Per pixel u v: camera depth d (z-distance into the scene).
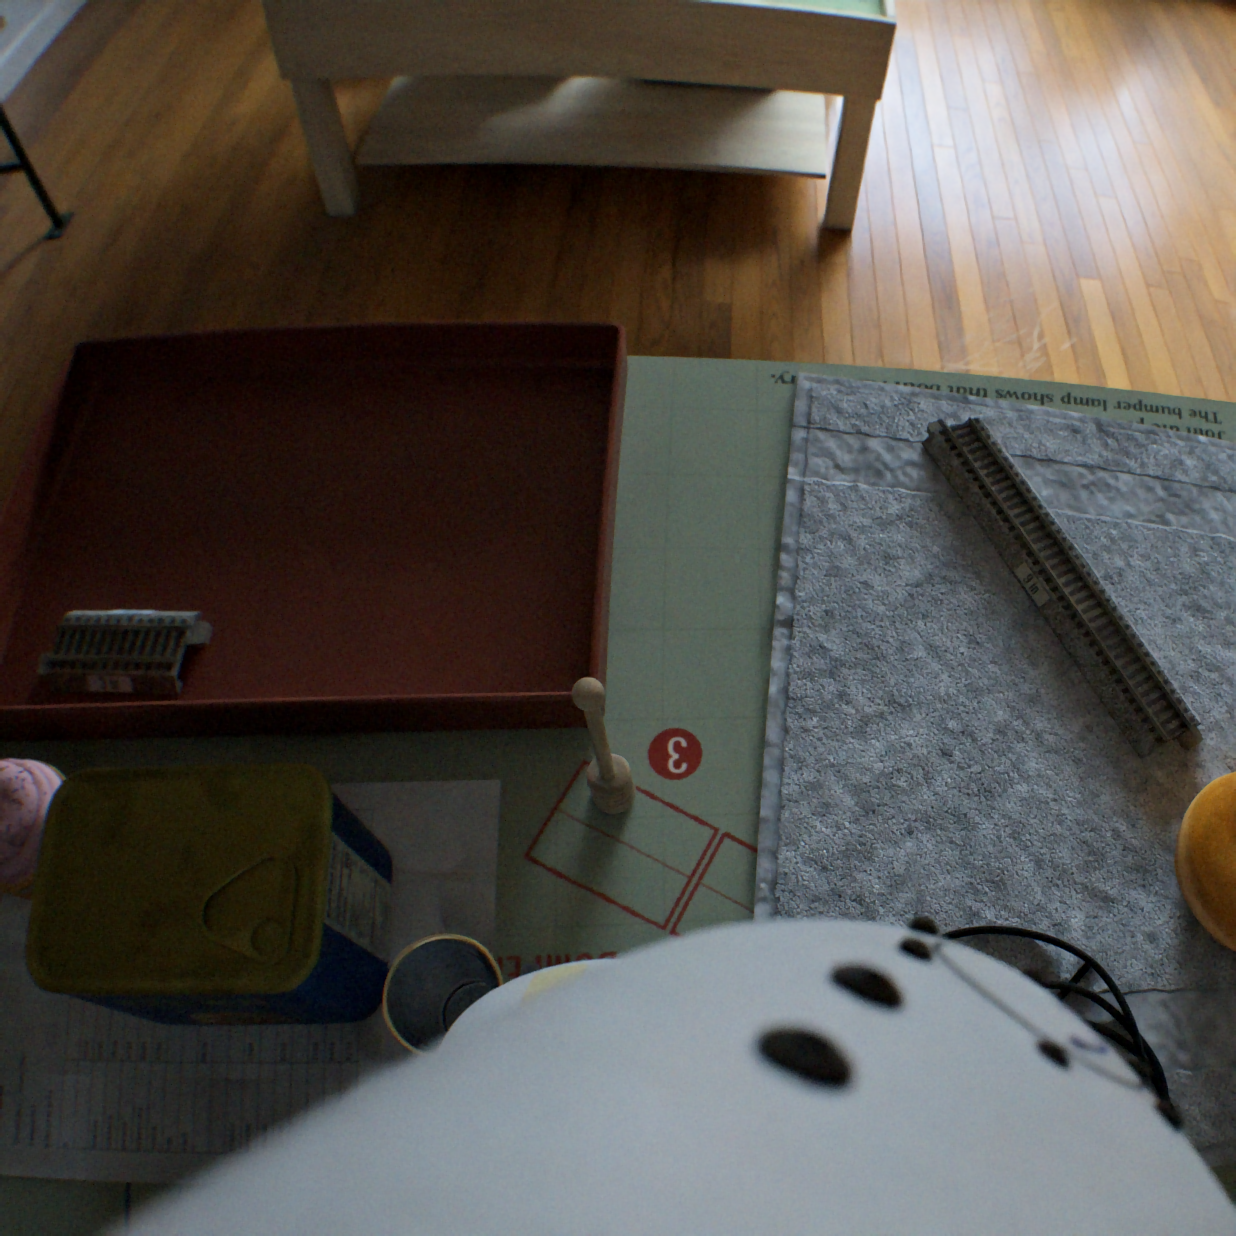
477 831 0.402
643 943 0.404
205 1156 0.311
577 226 1.682
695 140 1.736
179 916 0.277
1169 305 2.034
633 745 0.440
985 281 1.902
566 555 0.466
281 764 0.308
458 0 1.228
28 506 0.372
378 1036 0.354
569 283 1.616
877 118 2.071
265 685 0.394
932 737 0.480
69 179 1.410
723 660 0.471
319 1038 0.346
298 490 0.437
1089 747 0.502
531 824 0.411
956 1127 0.052
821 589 0.498
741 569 0.495
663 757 0.442
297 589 0.417
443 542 0.449
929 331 1.794
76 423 0.408
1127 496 0.585
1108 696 0.512
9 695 0.348
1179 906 0.478
